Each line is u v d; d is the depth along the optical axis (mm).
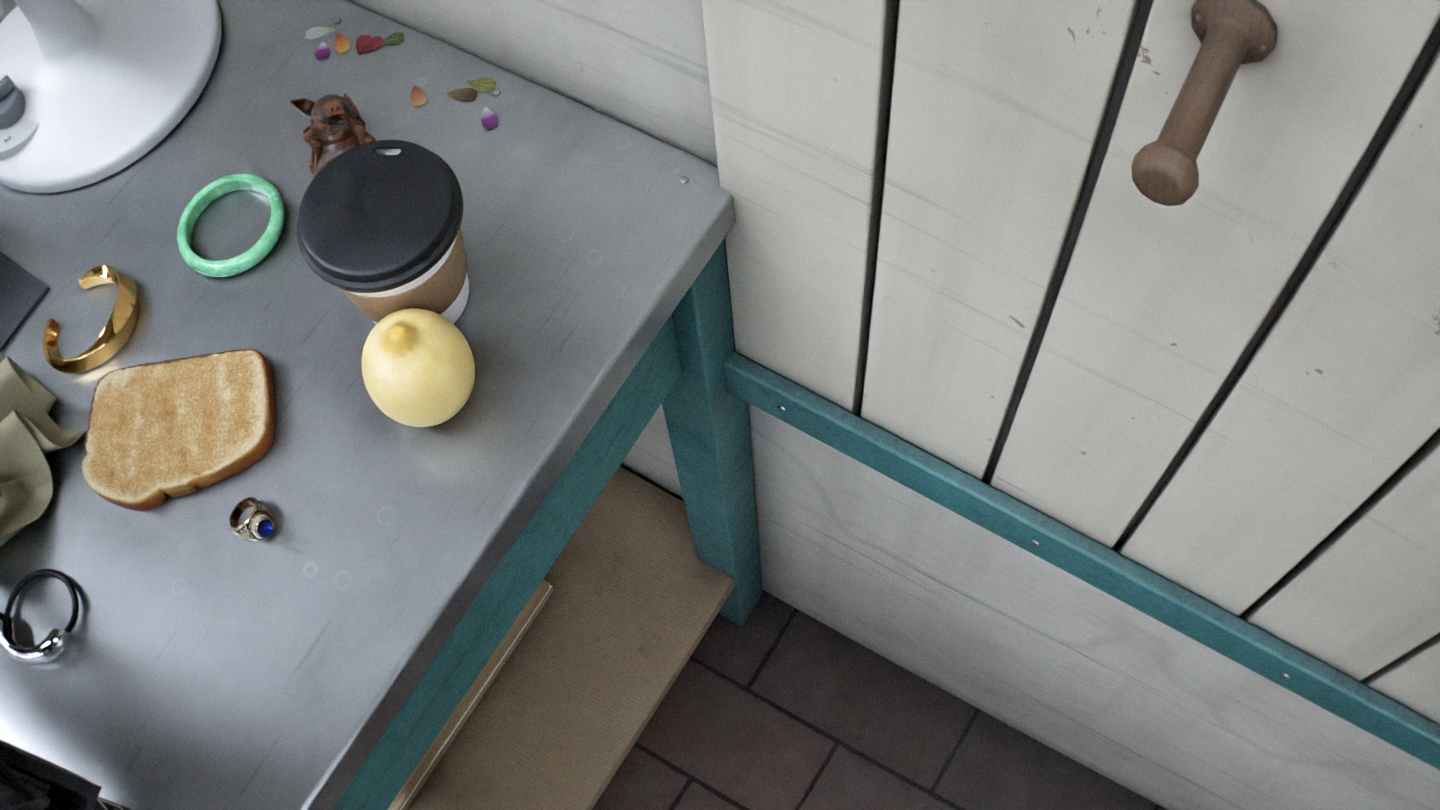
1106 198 568
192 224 779
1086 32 489
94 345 733
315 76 828
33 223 797
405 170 664
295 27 850
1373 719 815
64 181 795
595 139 787
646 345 754
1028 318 692
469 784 1292
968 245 667
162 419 708
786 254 789
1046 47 510
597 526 1406
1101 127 542
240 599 674
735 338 937
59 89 803
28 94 807
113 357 746
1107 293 629
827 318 829
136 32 822
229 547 688
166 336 750
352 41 839
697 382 945
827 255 761
